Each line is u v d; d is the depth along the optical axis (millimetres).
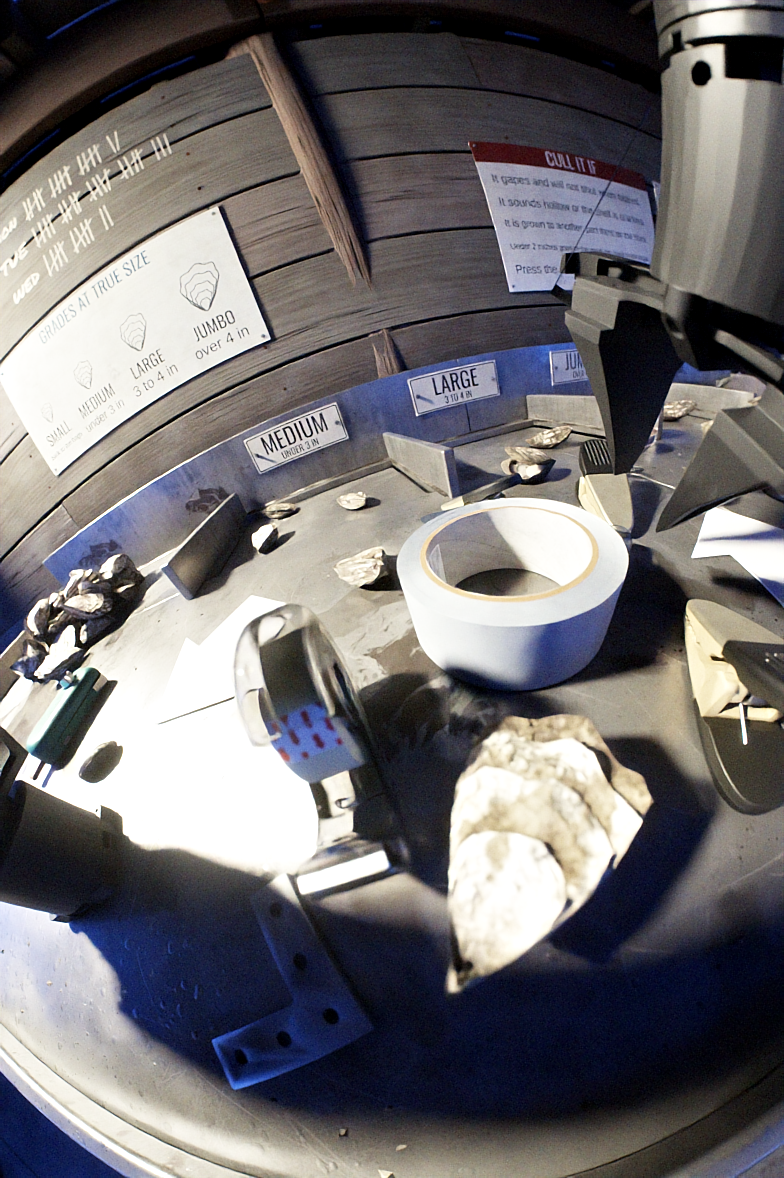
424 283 395
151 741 154
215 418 487
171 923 68
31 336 263
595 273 67
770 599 87
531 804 54
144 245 248
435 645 127
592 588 89
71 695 187
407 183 261
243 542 471
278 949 58
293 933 62
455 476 284
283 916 67
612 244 319
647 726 82
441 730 114
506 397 512
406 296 408
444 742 110
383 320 433
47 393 344
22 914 57
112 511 495
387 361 483
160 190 187
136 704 189
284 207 269
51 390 344
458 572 180
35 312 239
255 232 290
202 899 77
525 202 280
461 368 467
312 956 55
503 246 347
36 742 145
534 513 144
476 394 501
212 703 164
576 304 73
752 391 257
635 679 98
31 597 591
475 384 488
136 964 52
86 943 55
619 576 88
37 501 461
